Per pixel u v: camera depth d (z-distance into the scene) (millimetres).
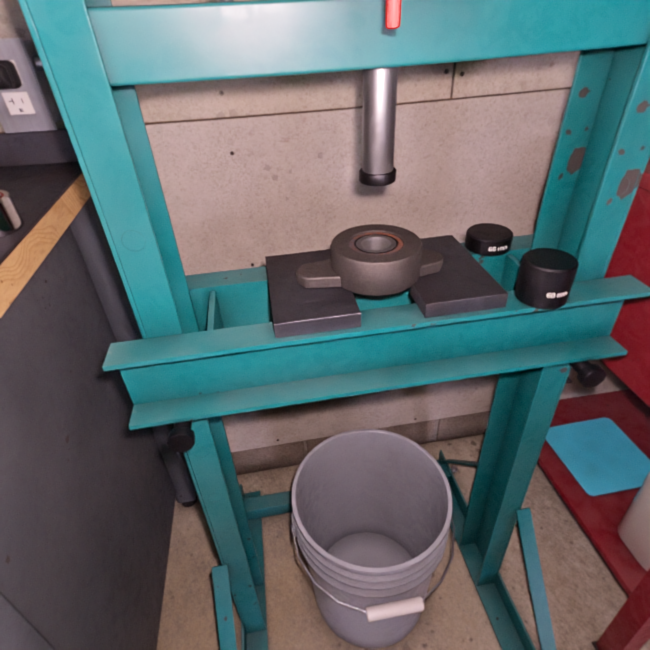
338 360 587
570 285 526
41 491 582
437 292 542
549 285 519
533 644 931
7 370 544
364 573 746
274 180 865
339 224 939
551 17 414
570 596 1045
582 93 545
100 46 371
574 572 1086
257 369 573
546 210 628
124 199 435
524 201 981
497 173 933
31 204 614
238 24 377
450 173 916
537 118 883
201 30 376
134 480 913
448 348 607
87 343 775
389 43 403
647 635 859
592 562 1103
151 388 562
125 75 385
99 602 702
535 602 881
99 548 723
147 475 995
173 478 1181
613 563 891
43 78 706
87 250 800
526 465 811
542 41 424
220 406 563
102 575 723
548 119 887
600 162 566
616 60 525
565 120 560
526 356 614
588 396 1246
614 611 1019
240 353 554
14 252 513
